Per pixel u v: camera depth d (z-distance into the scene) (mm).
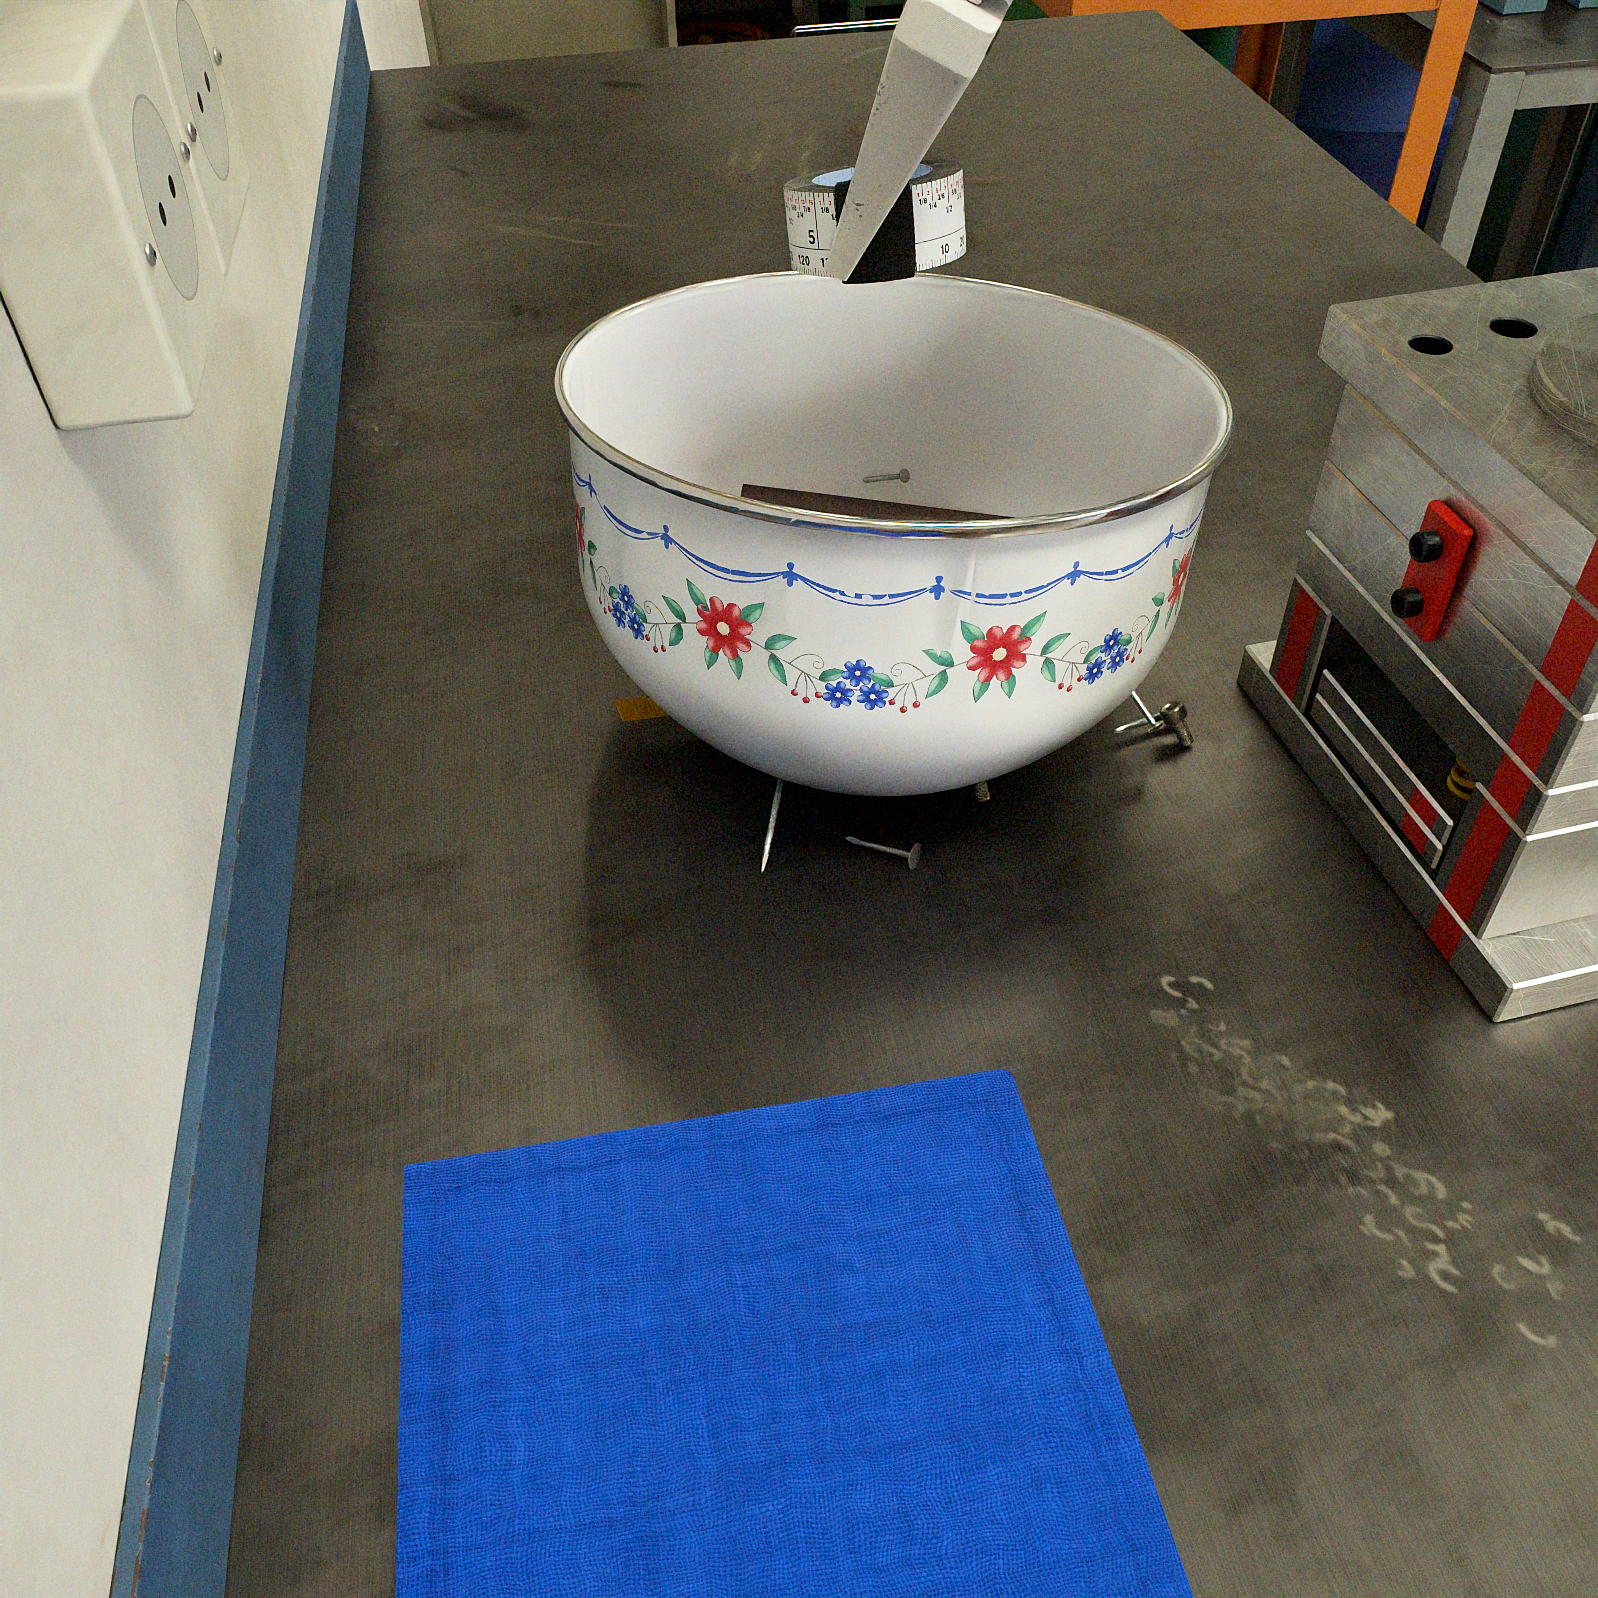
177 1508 345
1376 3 1419
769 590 450
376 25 1387
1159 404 567
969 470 652
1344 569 527
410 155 1082
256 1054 466
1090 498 619
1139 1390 402
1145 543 465
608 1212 444
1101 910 530
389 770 592
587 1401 401
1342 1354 409
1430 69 1470
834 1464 388
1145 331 569
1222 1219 439
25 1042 312
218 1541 369
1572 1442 390
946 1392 402
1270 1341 412
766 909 533
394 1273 432
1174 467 561
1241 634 646
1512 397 456
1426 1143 457
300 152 837
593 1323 418
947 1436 393
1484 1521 376
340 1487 388
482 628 660
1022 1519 377
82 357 367
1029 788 577
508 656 645
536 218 993
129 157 355
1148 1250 433
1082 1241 435
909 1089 474
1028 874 544
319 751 601
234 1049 442
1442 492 463
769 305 610
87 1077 342
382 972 515
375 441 782
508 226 984
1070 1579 367
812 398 641
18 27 357
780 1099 474
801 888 541
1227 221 967
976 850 553
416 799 579
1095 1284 425
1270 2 1400
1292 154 1050
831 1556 372
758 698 476
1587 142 2068
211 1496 369
